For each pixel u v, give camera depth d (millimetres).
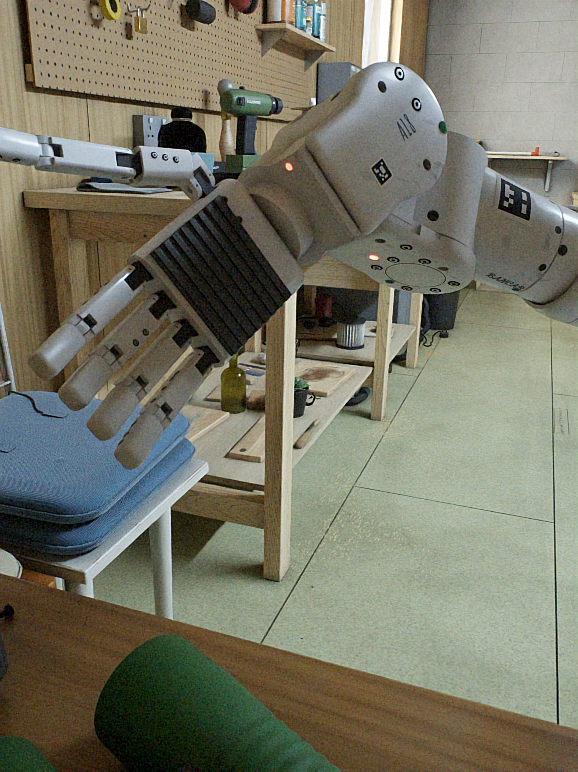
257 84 2583
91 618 393
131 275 361
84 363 330
